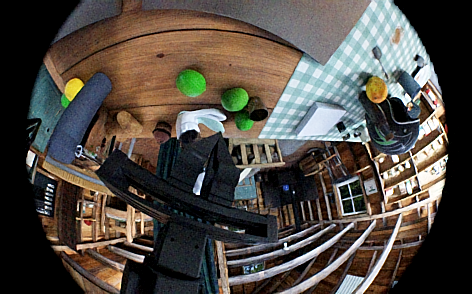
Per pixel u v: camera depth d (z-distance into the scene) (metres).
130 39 0.113
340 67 0.197
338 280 0.853
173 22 0.117
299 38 0.147
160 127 0.317
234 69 0.223
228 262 1.507
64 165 0.169
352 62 0.174
